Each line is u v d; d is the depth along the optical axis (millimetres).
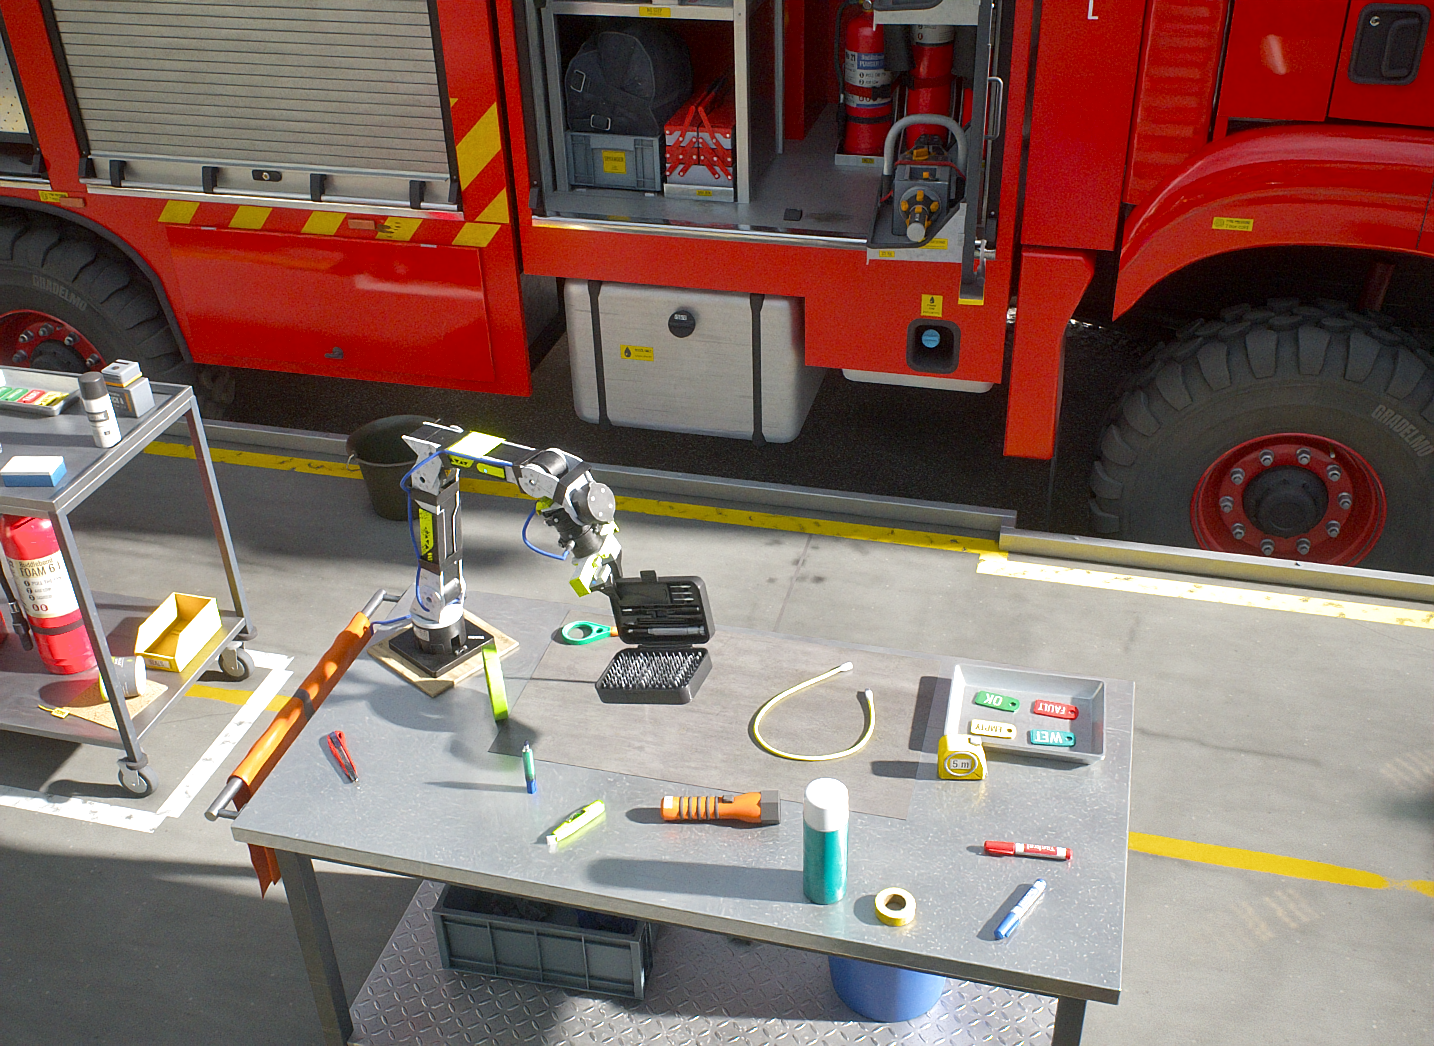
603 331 4664
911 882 2239
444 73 4306
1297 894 3241
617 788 2431
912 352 4391
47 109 4716
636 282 4500
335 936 3220
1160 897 3245
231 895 3330
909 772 2441
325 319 4853
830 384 6374
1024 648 3998
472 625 2779
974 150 3580
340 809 2408
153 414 3468
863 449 5899
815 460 5838
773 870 2268
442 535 2561
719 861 2287
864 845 2307
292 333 4918
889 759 2468
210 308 4951
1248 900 3231
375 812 2400
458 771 2476
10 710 3589
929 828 2333
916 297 4289
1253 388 4205
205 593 4328
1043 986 2096
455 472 2522
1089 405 6148
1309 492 4397
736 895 2228
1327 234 3866
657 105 4471
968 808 2368
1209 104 3824
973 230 3690
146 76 4578
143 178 4781
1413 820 3418
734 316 4515
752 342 4547
